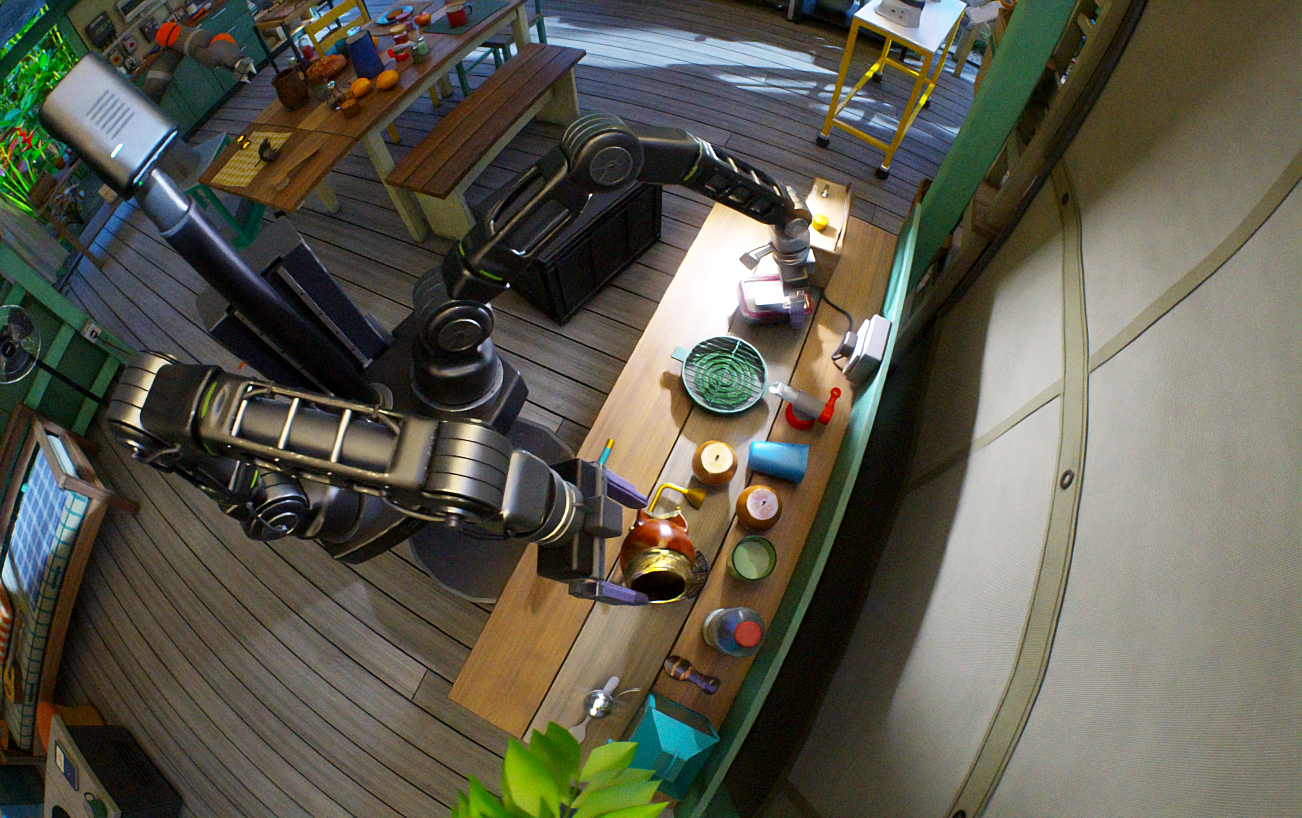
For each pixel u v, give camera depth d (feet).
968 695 1.742
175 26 4.001
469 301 2.270
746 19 9.826
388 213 7.756
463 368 2.537
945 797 1.426
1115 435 1.452
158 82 4.362
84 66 0.637
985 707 1.571
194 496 6.049
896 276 3.225
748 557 2.703
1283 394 0.555
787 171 7.697
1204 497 0.851
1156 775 0.564
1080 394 1.789
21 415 4.544
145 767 4.113
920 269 4.230
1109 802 0.666
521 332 6.736
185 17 8.097
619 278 6.983
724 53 9.159
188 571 5.616
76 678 4.765
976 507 2.522
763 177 2.418
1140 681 0.836
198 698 4.906
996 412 2.699
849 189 3.143
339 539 2.532
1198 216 1.030
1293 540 0.421
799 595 2.416
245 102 10.181
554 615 2.786
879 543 3.831
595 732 2.524
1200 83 0.875
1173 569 0.898
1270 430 0.598
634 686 2.619
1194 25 0.775
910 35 5.275
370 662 5.220
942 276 4.473
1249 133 0.625
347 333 2.709
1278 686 0.302
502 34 7.377
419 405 2.738
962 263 4.088
